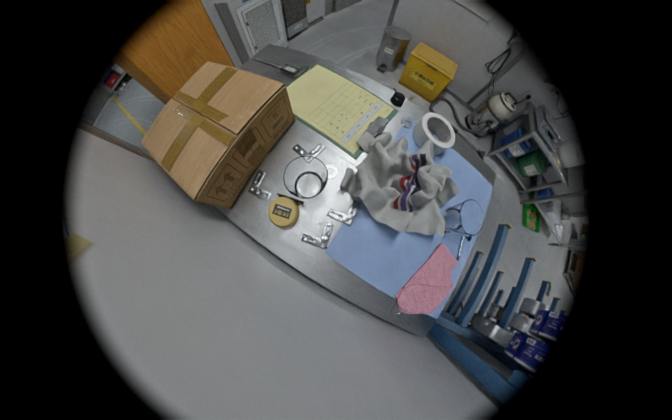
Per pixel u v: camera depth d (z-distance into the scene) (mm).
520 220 1194
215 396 52
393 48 1039
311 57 420
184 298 106
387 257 357
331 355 154
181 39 409
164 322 73
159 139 248
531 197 1229
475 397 130
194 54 529
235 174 308
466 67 944
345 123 387
